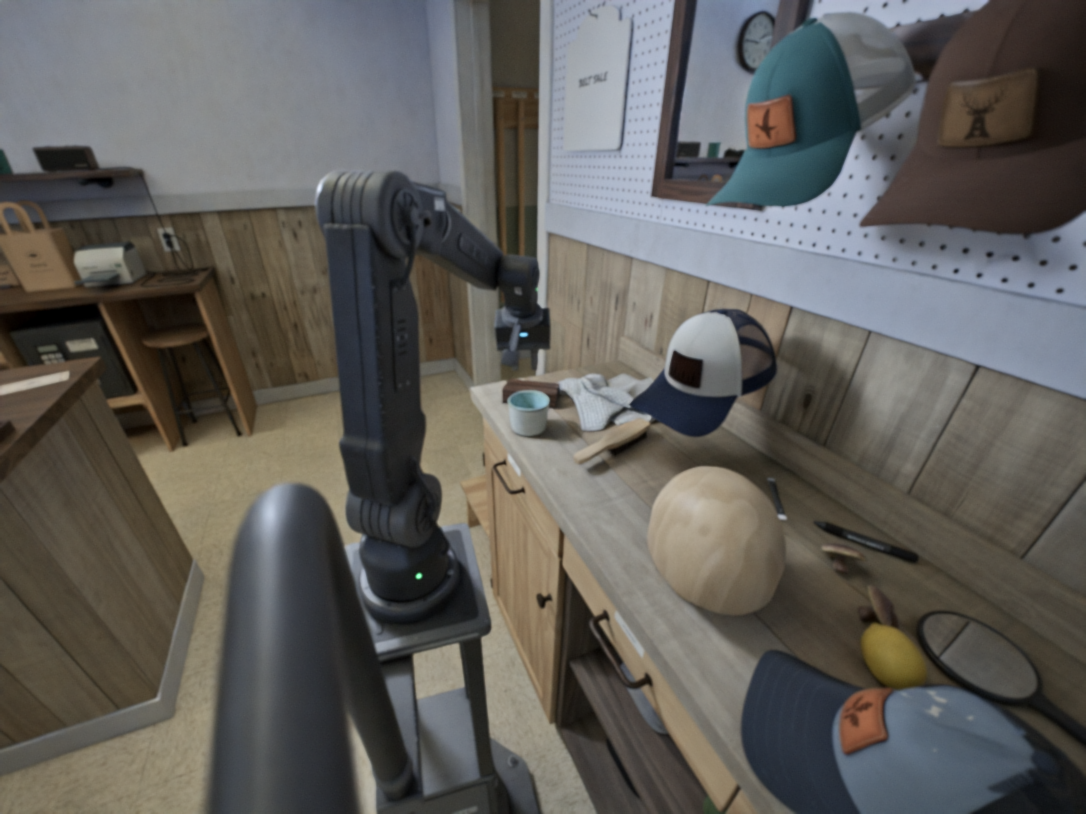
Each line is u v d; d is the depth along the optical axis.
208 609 1.602
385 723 0.353
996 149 0.366
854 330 0.693
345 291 0.404
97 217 2.191
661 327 1.116
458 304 2.940
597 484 0.801
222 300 2.591
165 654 1.334
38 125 1.977
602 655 1.018
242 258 2.530
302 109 2.322
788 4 0.657
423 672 1.402
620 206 1.167
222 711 0.104
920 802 0.332
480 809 0.846
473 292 2.568
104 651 1.106
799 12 0.649
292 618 0.123
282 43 2.171
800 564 0.639
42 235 1.986
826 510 0.734
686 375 0.729
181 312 2.538
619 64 1.038
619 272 1.234
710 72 0.822
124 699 1.198
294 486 0.191
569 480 0.811
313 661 0.115
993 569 0.567
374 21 2.265
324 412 2.846
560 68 1.289
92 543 1.114
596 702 0.929
